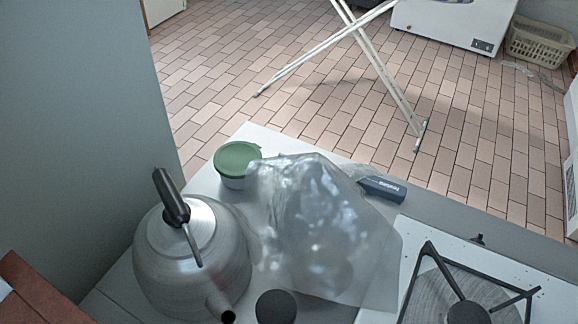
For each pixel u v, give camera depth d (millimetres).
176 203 415
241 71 2547
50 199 449
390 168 1936
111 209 572
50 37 368
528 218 1719
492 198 1807
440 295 484
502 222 651
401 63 2695
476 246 541
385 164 1956
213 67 2578
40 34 355
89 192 513
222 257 477
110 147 522
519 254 603
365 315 466
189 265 458
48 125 409
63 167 453
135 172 596
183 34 2931
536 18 2893
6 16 311
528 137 2157
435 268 513
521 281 498
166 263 457
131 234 645
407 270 513
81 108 447
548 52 2689
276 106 2278
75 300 558
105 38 439
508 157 2023
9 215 396
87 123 465
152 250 466
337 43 2872
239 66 2593
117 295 537
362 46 1874
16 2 315
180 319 510
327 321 523
